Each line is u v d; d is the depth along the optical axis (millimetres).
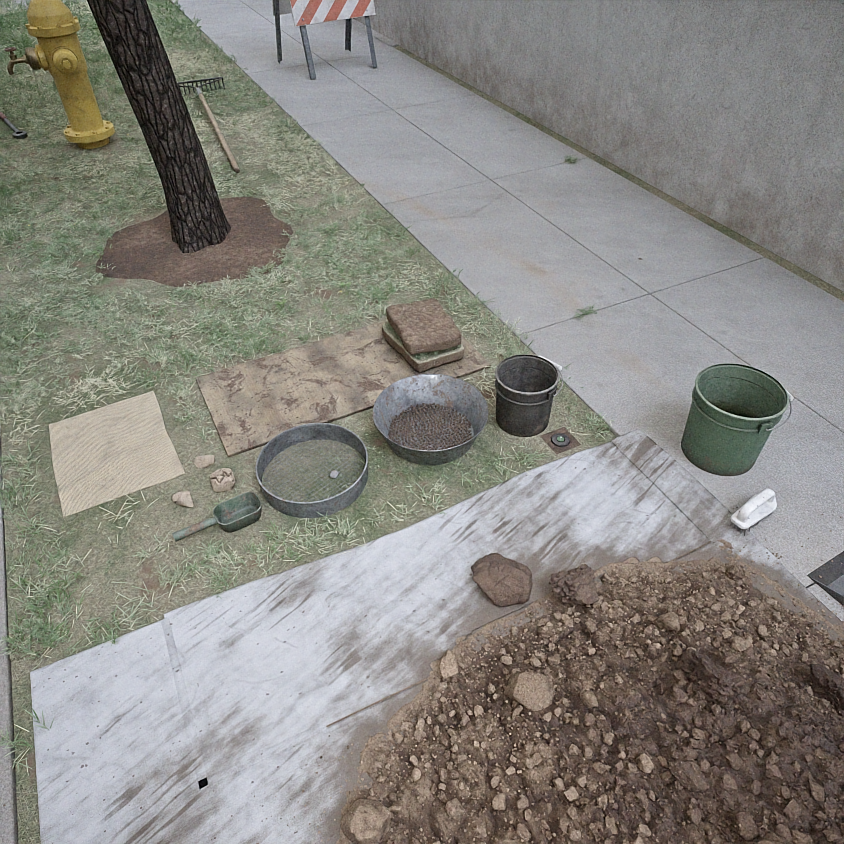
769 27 2575
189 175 2769
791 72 2552
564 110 3817
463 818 1245
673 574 1677
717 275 2715
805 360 2299
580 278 2717
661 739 1202
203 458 1987
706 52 2860
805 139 2585
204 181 2841
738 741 1167
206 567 1698
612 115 3484
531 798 1213
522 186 3371
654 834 1090
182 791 1336
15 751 1404
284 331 2506
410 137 3890
